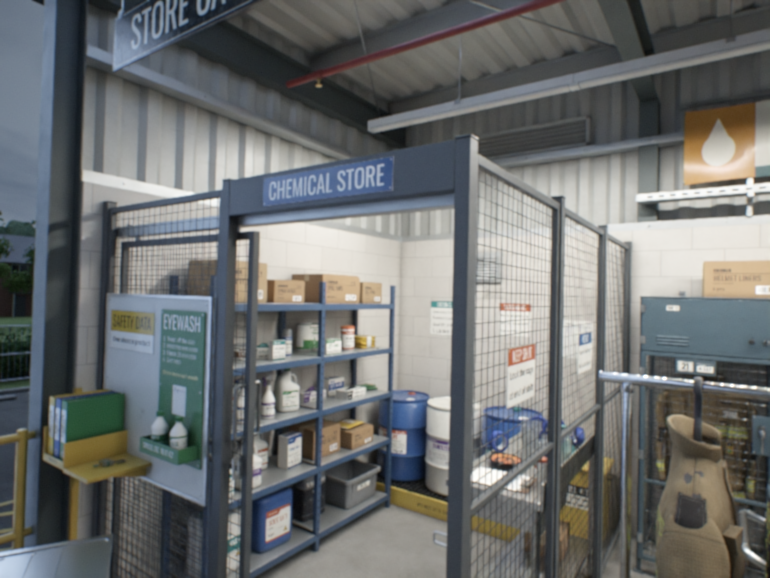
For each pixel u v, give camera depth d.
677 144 3.832
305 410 3.449
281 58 3.850
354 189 1.654
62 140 2.587
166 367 2.249
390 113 5.164
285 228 3.777
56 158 2.565
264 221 1.990
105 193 2.678
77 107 2.635
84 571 1.687
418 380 4.968
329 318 4.209
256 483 3.049
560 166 4.362
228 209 2.043
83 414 2.295
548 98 4.468
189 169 3.250
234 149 3.587
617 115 4.098
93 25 2.780
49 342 2.547
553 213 2.177
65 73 2.596
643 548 3.304
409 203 1.591
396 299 5.066
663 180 3.920
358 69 4.421
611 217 4.101
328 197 1.720
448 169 1.453
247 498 2.027
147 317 2.365
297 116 4.063
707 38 3.560
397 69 4.402
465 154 1.423
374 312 4.750
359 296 3.988
